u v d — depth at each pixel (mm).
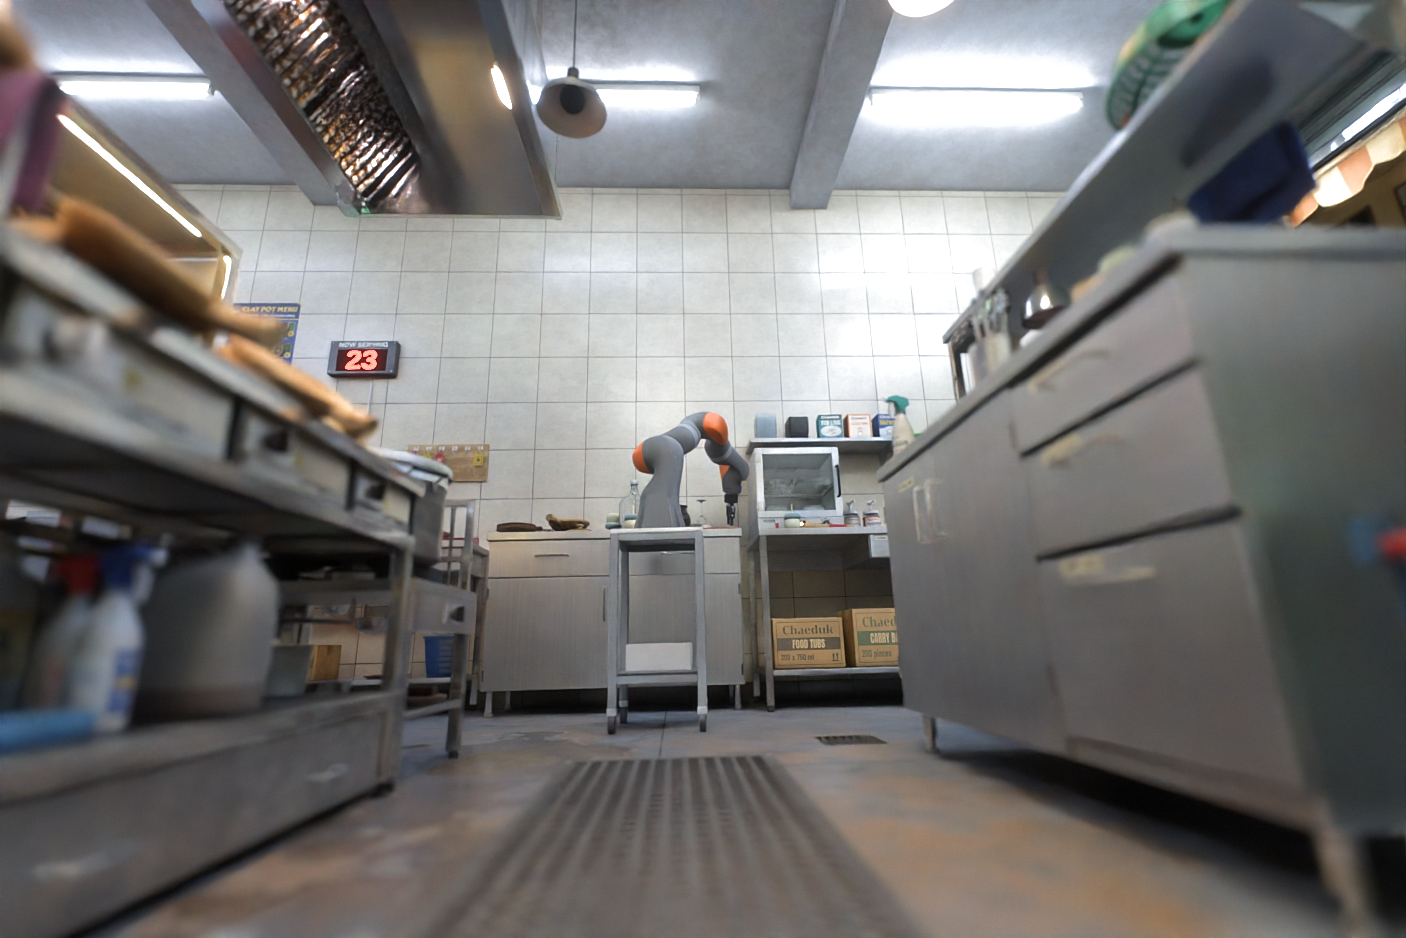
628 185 4393
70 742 746
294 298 4089
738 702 3131
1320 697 723
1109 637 1007
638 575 3250
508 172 2650
